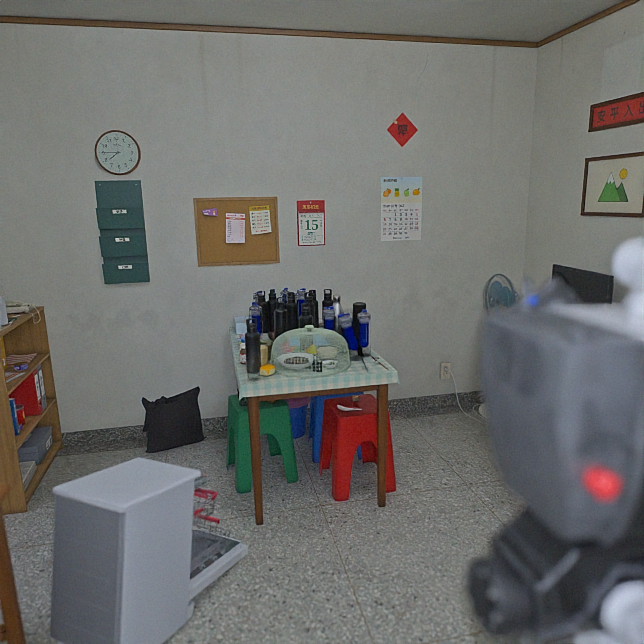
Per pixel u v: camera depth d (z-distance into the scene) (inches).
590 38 122.59
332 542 96.85
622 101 114.10
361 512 106.02
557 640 65.11
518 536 32.71
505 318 30.38
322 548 95.22
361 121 135.79
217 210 132.38
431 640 74.83
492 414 32.47
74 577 67.80
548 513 29.08
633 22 110.21
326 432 115.76
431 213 145.33
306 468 123.89
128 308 133.27
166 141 126.77
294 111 131.68
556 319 29.97
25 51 116.50
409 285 148.54
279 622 78.57
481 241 150.42
